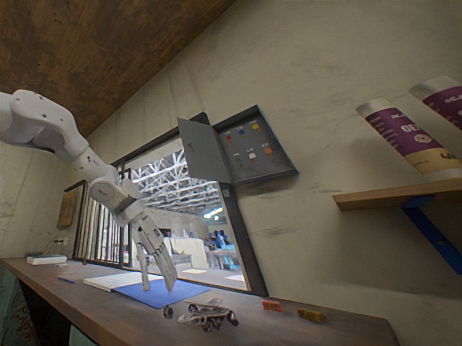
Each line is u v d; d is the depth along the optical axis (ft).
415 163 1.231
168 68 4.932
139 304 1.573
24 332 3.073
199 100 3.572
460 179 0.963
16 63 5.084
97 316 1.319
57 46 4.636
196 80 3.850
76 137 1.462
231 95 3.021
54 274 2.972
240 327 1.158
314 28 2.365
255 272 1.891
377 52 1.822
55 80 5.617
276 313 1.386
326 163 1.835
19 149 7.671
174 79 4.519
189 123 2.705
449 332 1.133
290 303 1.612
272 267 1.884
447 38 1.519
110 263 3.839
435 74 1.504
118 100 6.406
